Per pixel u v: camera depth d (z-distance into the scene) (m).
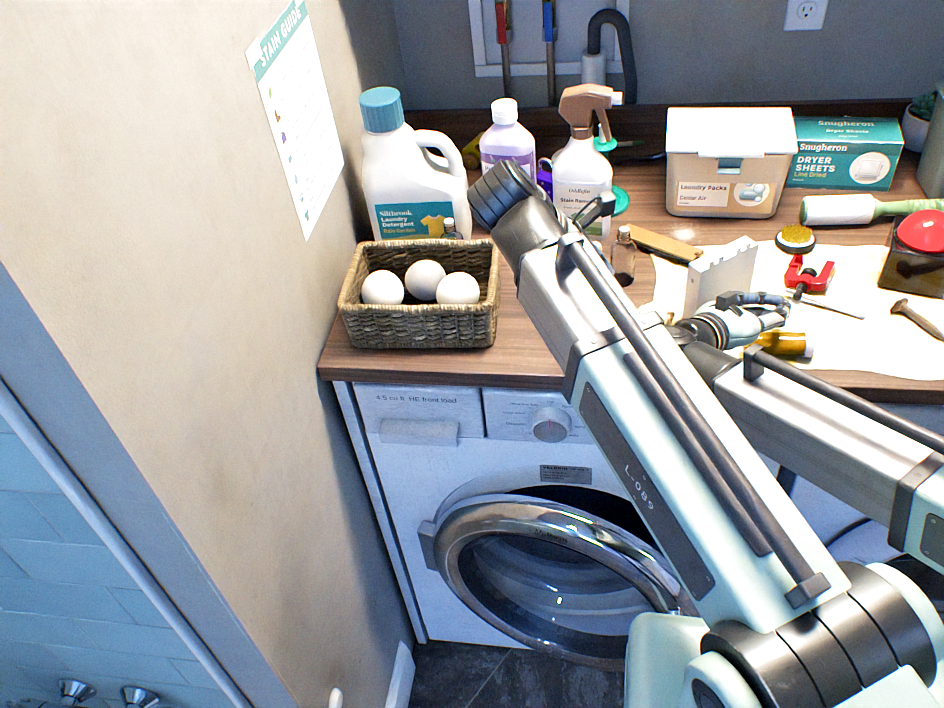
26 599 1.010
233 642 1.032
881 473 0.709
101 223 0.688
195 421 0.856
